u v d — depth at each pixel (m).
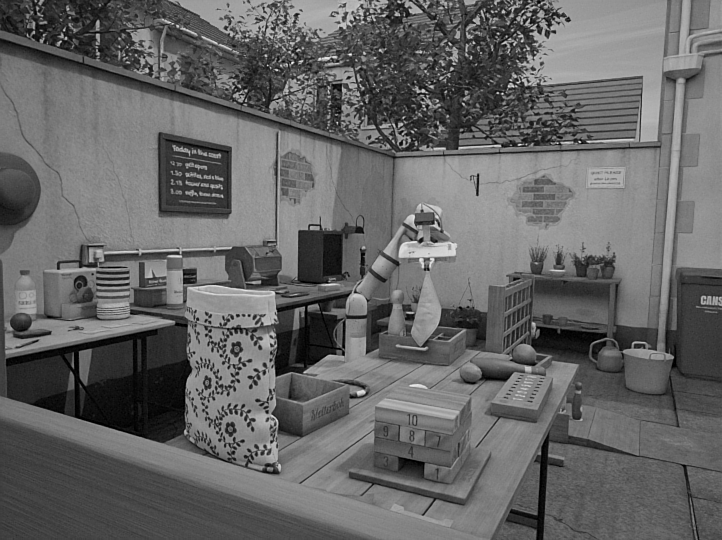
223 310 1.020
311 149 4.717
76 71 2.764
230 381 1.026
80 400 2.900
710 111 4.786
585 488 2.547
